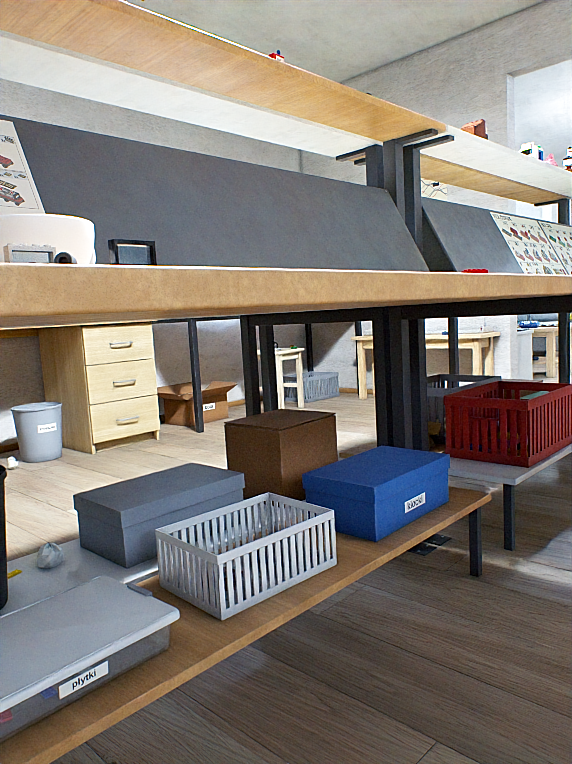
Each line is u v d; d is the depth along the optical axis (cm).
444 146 171.0
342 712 104.6
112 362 329.9
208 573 96.8
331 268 127.1
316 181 139.8
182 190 107.7
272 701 108.6
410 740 96.8
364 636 128.5
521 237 215.3
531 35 375.6
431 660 118.4
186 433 371.2
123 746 99.3
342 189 146.1
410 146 166.9
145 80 112.2
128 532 118.3
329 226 134.4
